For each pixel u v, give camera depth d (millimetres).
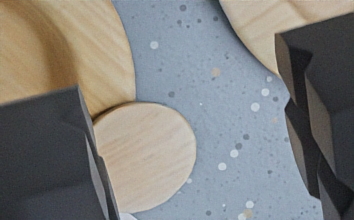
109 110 266
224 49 297
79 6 260
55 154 67
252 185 310
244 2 280
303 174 84
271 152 307
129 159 267
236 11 281
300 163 84
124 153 266
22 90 290
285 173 309
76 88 75
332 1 289
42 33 280
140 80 298
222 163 307
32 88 290
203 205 311
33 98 75
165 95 300
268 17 282
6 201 64
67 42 265
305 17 286
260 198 311
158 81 298
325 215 78
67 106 73
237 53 297
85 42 263
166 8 292
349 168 68
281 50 78
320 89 68
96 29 262
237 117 303
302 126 81
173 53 296
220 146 305
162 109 264
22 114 73
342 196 72
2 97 290
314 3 288
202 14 293
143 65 297
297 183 310
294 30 76
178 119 265
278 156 307
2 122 73
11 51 286
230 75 299
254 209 312
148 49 295
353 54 71
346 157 67
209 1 292
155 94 299
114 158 266
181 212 311
